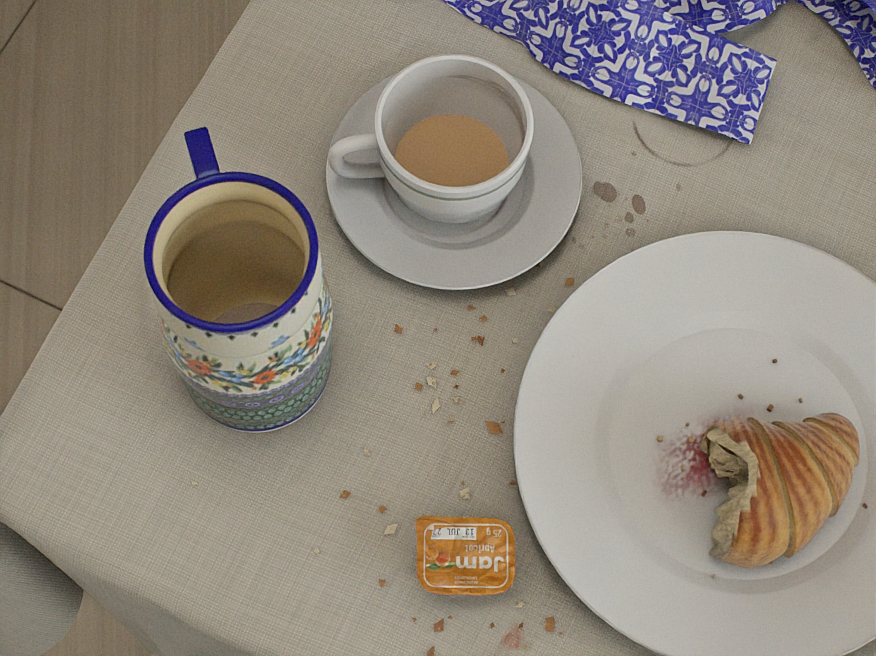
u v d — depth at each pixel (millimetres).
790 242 896
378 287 905
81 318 893
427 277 890
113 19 1835
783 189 933
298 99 947
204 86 949
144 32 1829
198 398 844
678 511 853
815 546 847
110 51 1819
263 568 844
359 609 837
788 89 958
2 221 1739
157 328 893
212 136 936
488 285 887
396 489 862
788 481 806
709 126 934
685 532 849
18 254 1725
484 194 858
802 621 824
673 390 878
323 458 868
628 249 917
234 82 949
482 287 906
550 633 836
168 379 882
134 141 1778
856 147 945
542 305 903
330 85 951
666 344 888
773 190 933
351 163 894
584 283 883
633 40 934
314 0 972
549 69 958
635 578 832
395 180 867
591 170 934
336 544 850
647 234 920
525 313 901
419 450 870
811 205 930
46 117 1787
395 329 893
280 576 842
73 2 1843
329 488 862
